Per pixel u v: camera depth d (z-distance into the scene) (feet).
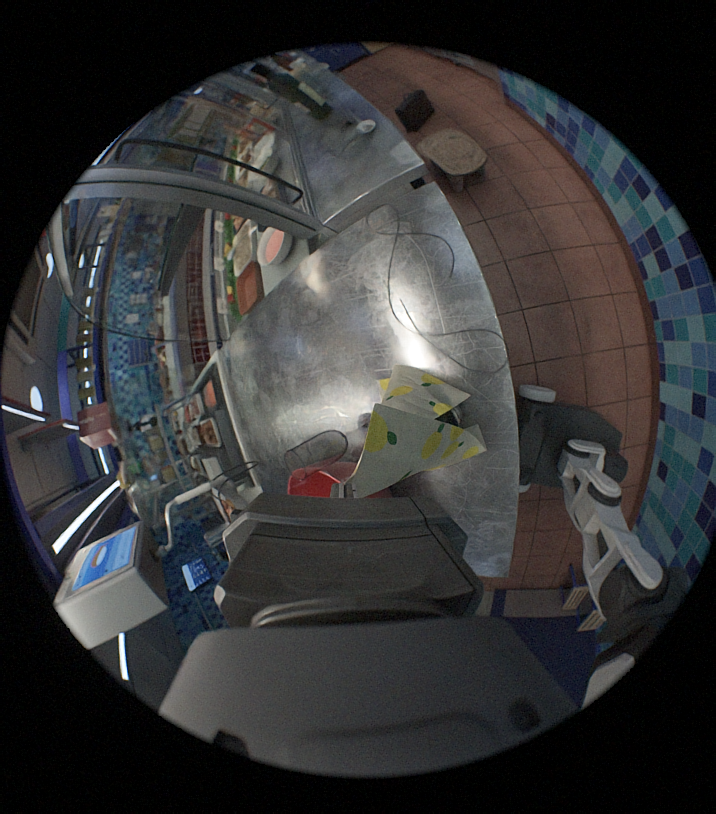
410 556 0.195
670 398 1.022
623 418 2.029
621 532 0.675
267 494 0.302
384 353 1.344
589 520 1.133
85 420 1.119
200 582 5.915
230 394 2.920
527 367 3.033
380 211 1.041
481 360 1.031
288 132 0.893
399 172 0.753
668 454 1.046
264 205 0.788
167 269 0.867
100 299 2.869
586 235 1.548
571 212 1.512
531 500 3.425
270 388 2.180
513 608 3.281
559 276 2.205
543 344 2.760
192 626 3.519
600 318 1.969
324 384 1.706
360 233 1.170
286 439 2.249
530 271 2.486
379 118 0.571
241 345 2.371
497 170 1.882
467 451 1.032
